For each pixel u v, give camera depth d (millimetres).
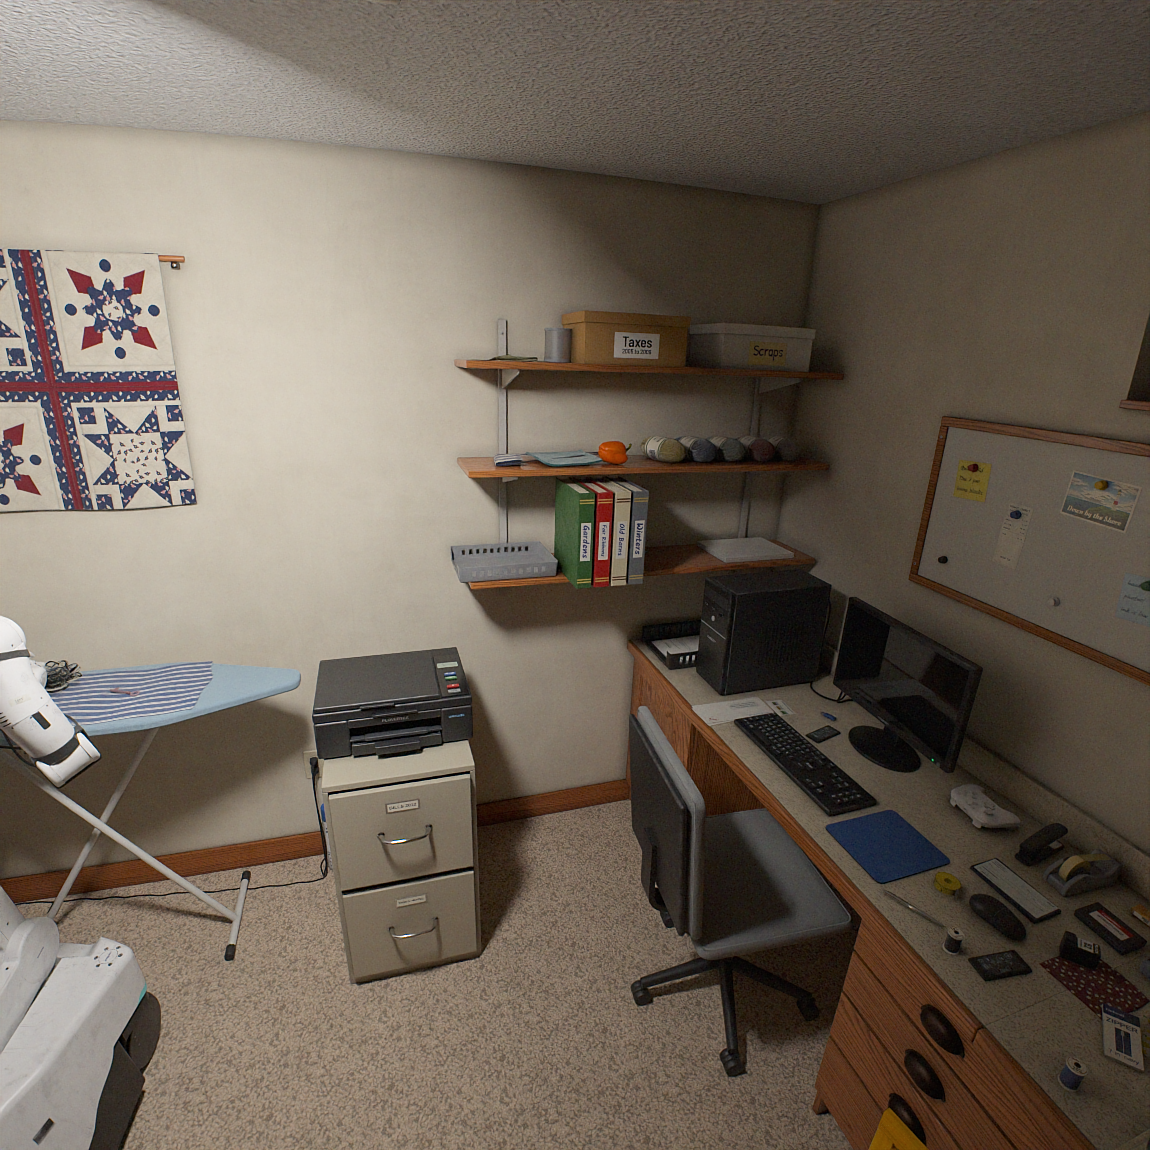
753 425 2305
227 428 1802
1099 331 1317
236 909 2060
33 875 2039
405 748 1737
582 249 1938
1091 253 1316
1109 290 1289
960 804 1536
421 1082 1602
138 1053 1542
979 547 1634
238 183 1618
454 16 996
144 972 1848
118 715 1612
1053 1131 889
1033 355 1465
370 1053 1666
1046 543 1460
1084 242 1327
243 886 2151
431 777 1796
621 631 2439
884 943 1224
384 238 1766
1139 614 1275
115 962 1478
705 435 2275
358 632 2123
